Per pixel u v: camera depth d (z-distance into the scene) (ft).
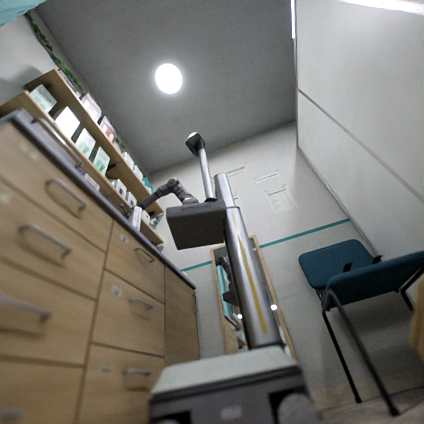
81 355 1.828
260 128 8.413
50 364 1.555
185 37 5.862
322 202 5.754
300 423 1.701
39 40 4.711
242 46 6.252
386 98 2.979
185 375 1.975
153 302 3.280
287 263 5.045
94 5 5.019
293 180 6.522
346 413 2.701
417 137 2.697
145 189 6.399
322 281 4.213
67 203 2.210
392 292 4.075
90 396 1.777
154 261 3.735
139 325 2.765
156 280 3.592
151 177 8.951
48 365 1.534
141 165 8.595
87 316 2.024
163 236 6.736
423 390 2.884
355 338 2.489
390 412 2.017
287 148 7.487
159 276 3.742
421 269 3.011
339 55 3.648
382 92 3.012
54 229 1.961
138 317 2.799
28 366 1.404
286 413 1.753
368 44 2.951
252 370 1.946
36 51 4.527
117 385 2.099
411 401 2.426
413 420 1.728
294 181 6.486
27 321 1.493
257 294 2.715
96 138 4.986
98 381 1.905
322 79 4.438
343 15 3.214
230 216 3.578
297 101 6.077
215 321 4.744
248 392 1.821
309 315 4.274
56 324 1.700
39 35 4.616
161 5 5.260
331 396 3.468
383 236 4.115
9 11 2.965
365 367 3.554
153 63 6.201
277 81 7.175
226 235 3.500
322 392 3.531
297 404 1.789
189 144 4.726
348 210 5.197
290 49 6.504
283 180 6.642
